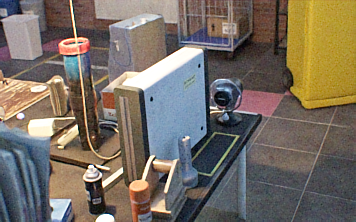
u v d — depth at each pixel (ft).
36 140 3.420
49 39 22.359
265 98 14.790
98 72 17.849
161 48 14.073
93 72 17.869
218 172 6.420
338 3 12.812
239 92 7.591
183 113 6.581
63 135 7.152
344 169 10.932
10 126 8.099
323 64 13.410
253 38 20.148
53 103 8.225
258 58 18.203
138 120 5.677
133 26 12.965
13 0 23.718
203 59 6.865
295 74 14.639
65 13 23.903
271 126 13.071
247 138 7.365
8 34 19.491
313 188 10.330
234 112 8.080
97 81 16.977
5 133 3.525
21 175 3.248
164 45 14.160
